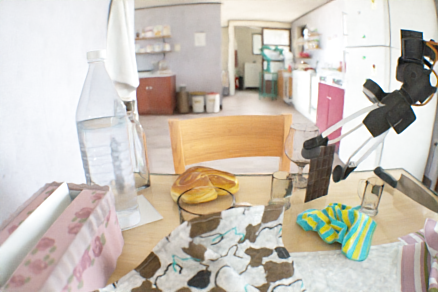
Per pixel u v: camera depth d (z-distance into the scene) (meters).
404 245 0.311
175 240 0.322
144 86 4.806
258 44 8.715
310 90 4.336
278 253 0.358
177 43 5.053
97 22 1.109
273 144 0.873
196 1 4.599
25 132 0.664
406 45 0.342
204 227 0.315
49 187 0.354
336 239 0.366
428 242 0.287
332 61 4.243
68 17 0.847
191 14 4.862
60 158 0.877
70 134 0.955
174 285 0.303
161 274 0.323
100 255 0.293
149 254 0.341
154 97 4.863
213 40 5.012
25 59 0.632
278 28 7.031
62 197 0.330
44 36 0.714
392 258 0.304
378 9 1.530
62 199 0.330
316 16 4.777
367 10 1.704
